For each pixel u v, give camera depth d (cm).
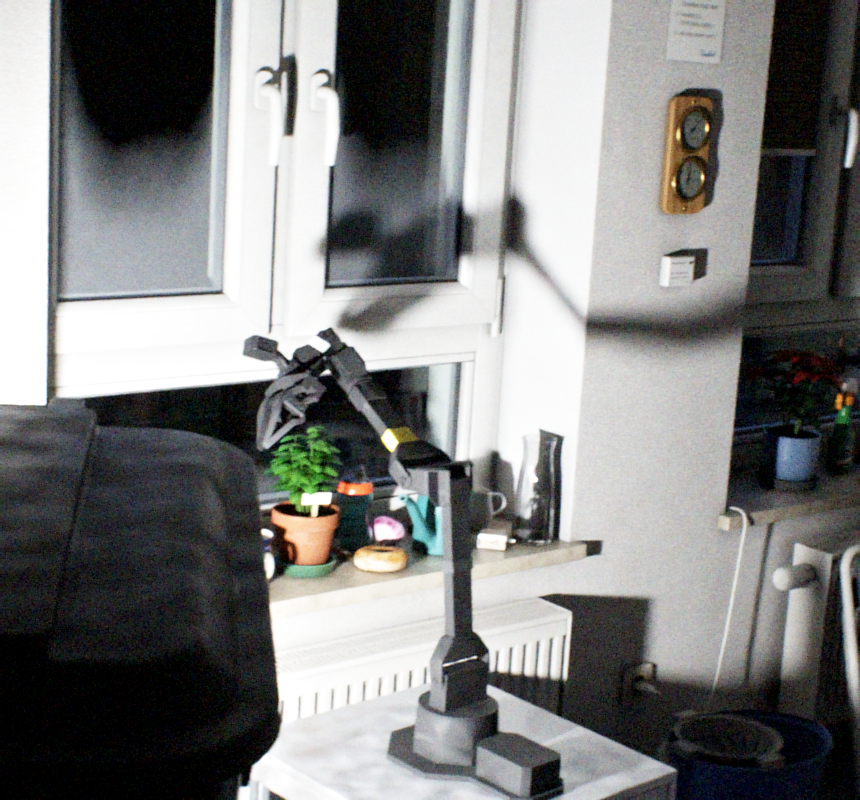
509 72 319.3
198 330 287.7
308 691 274.9
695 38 318.7
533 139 322.9
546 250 322.6
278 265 297.9
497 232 325.3
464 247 322.4
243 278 291.3
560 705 314.0
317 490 295.4
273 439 259.0
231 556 133.0
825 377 374.8
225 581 125.9
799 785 321.1
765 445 376.1
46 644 105.4
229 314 291.0
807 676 364.3
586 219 313.3
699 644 355.7
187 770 102.8
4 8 233.4
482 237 323.2
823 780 375.4
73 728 103.5
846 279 395.7
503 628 299.6
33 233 242.8
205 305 287.6
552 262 321.6
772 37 365.3
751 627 365.6
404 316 315.1
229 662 112.9
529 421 330.6
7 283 241.8
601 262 315.2
